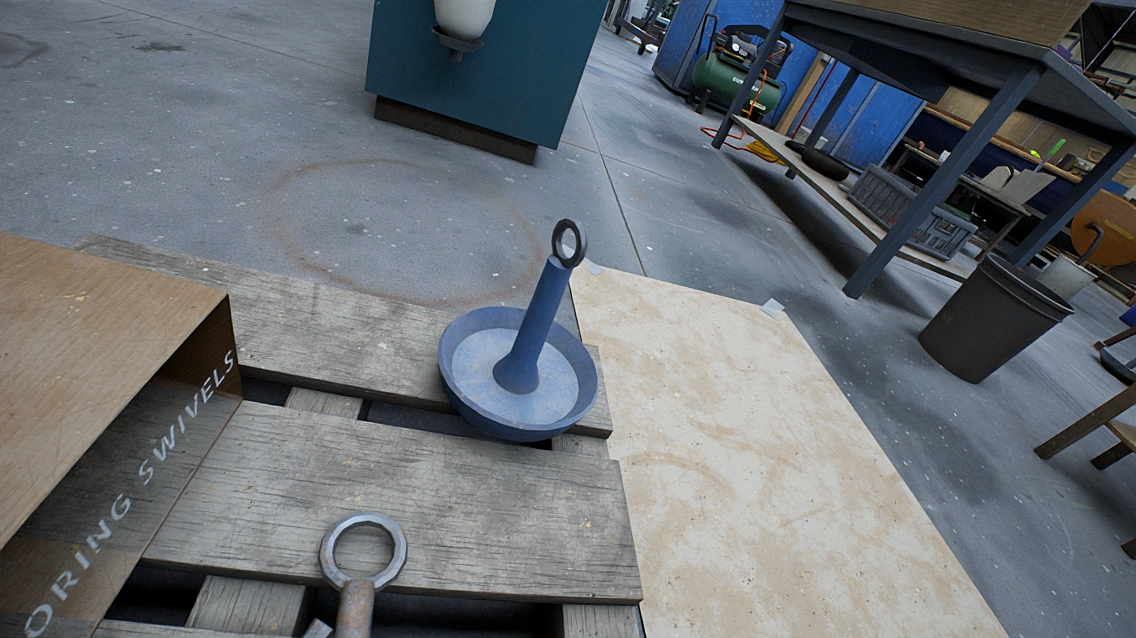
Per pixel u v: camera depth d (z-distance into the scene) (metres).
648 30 5.924
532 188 1.373
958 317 1.462
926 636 0.643
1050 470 1.226
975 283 1.430
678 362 0.956
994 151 4.216
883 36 1.723
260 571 0.343
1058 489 1.157
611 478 0.539
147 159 0.843
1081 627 0.775
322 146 1.125
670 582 0.579
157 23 1.375
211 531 0.350
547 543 0.451
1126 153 1.365
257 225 0.817
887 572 0.715
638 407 0.810
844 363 1.244
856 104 4.366
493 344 0.591
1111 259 4.023
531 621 0.491
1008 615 0.737
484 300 0.890
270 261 0.761
